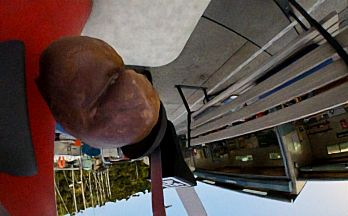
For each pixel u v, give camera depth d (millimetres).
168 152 64
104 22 147
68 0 64
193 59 1080
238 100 747
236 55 1079
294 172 2135
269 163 5034
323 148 2911
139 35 188
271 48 985
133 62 258
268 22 692
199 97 2024
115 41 187
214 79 1505
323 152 2897
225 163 7337
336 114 2532
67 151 4689
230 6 588
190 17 172
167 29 187
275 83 507
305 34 357
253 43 920
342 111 2350
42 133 51
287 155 2314
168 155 64
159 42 213
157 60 265
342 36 216
